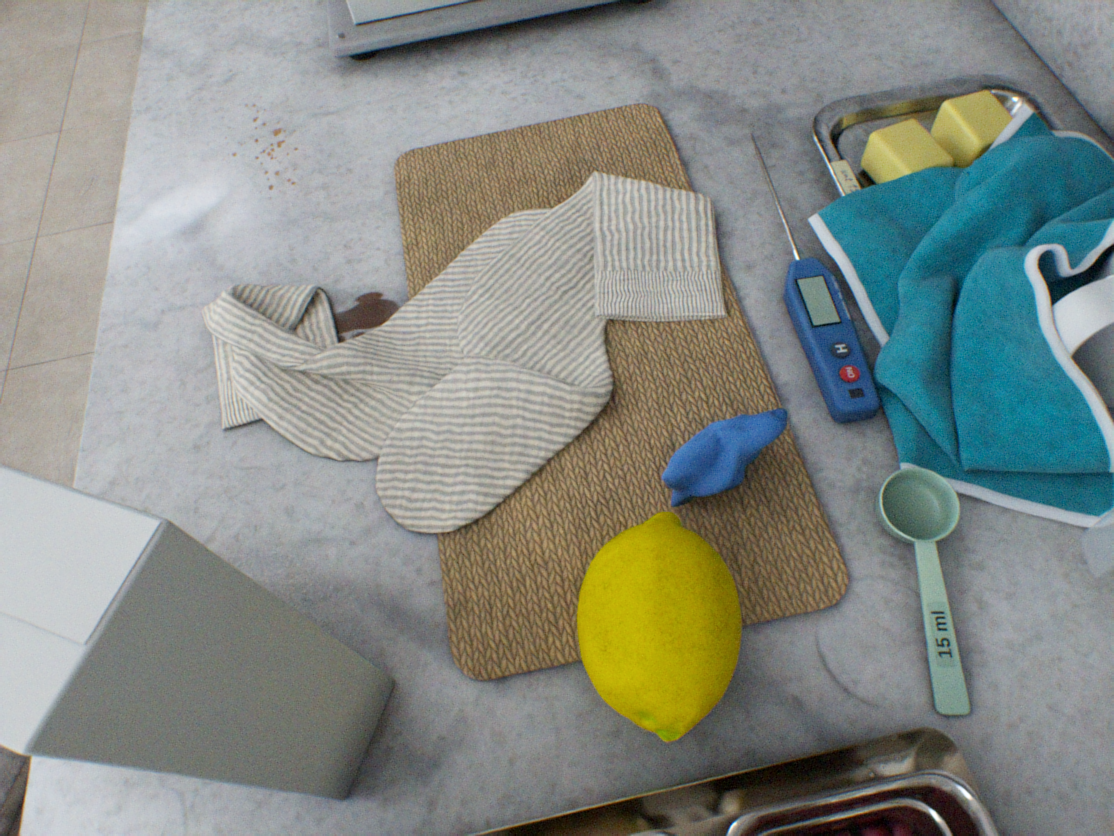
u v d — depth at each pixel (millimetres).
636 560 328
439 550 412
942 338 414
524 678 378
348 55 632
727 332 466
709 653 312
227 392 480
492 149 570
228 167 595
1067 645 362
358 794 359
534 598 394
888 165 495
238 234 556
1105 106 518
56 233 1904
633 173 543
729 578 337
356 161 584
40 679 175
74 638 179
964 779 328
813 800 294
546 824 335
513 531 413
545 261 498
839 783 340
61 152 2064
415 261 520
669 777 350
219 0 717
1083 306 354
